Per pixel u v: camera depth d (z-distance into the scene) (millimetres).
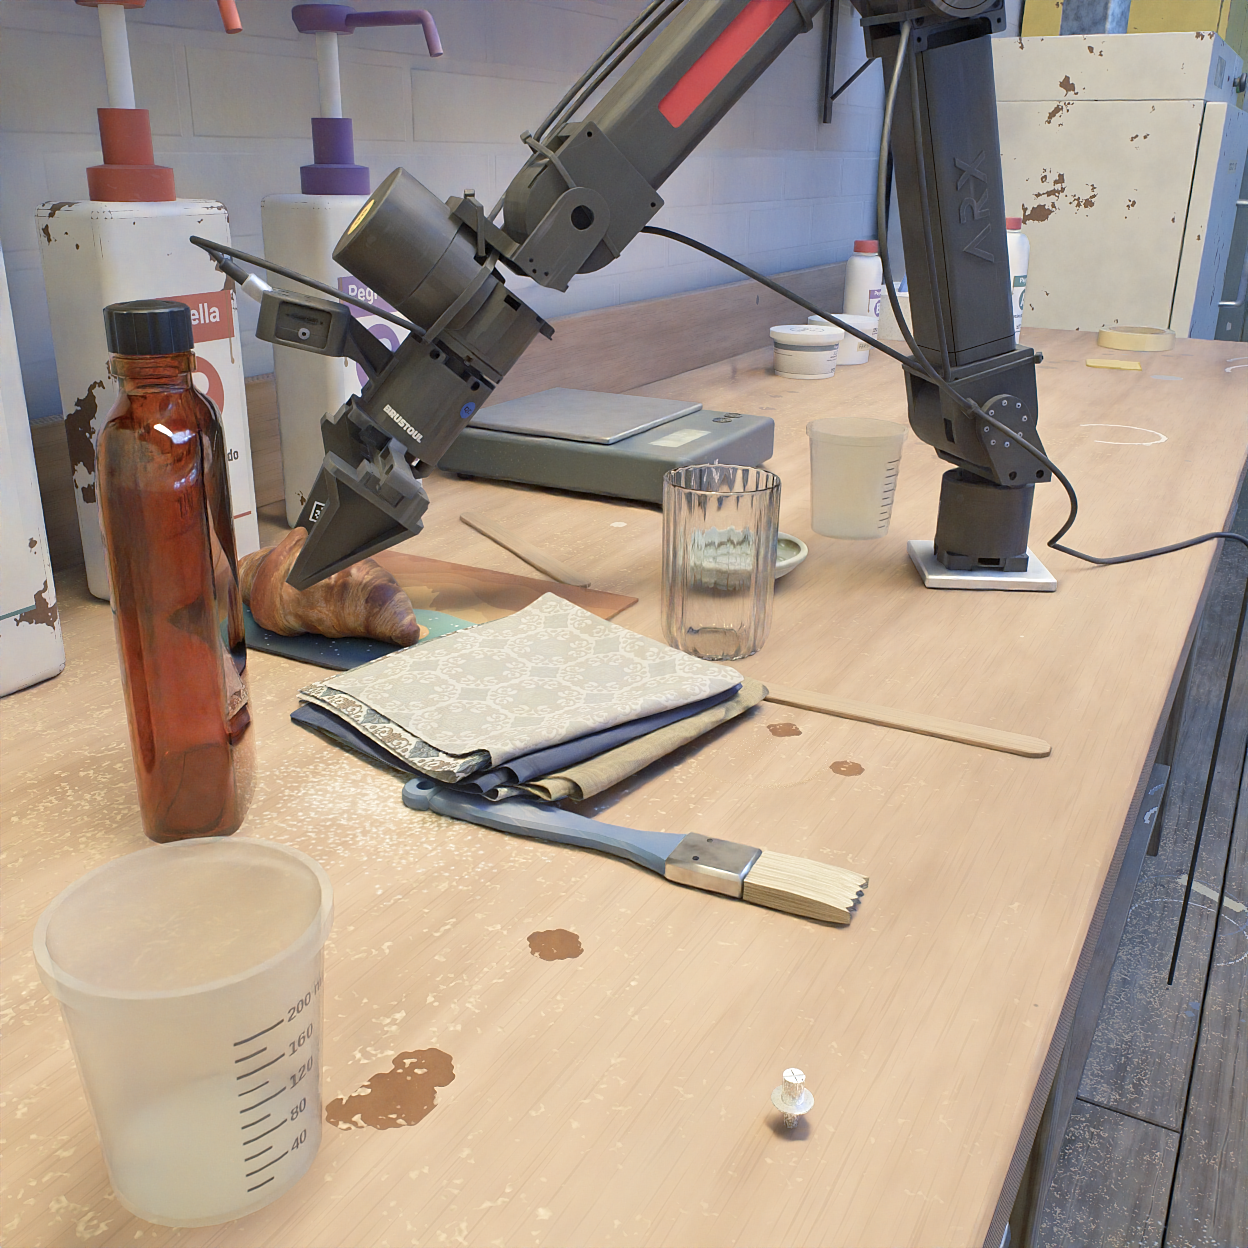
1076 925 467
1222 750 2596
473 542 917
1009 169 2154
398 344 927
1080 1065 1423
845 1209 340
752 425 1102
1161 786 2060
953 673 694
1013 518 824
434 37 807
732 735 617
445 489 1060
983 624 768
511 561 876
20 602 642
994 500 818
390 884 488
